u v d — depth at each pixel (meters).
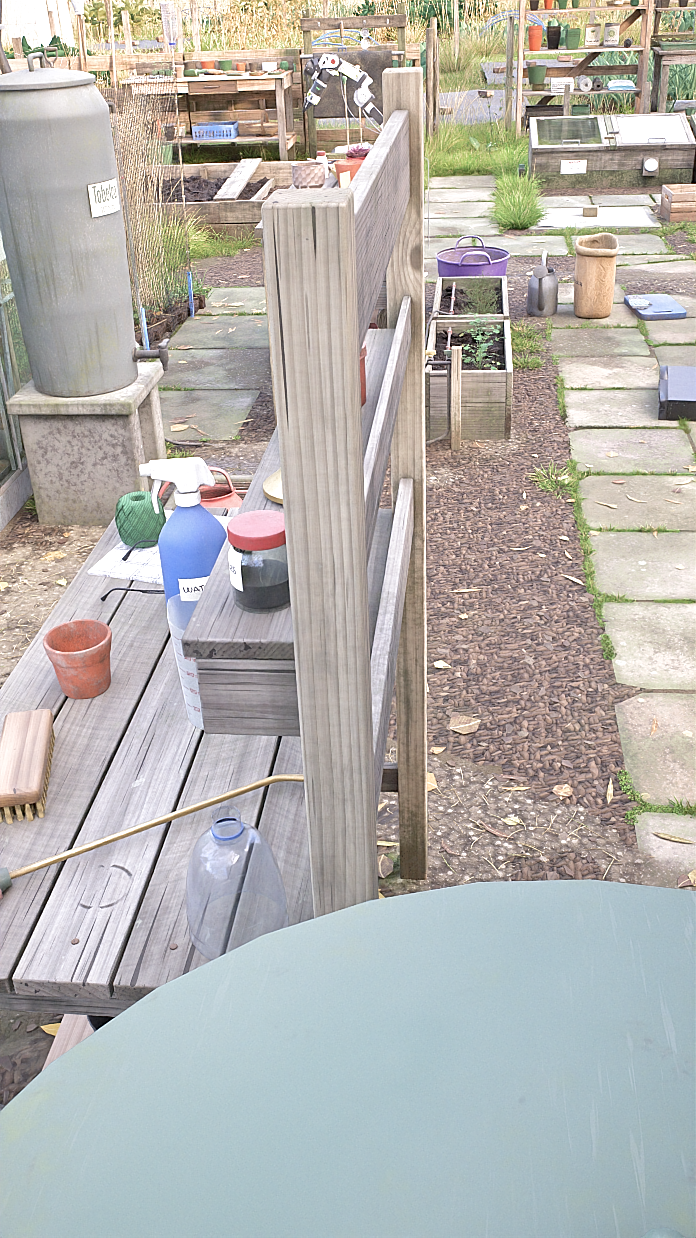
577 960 0.440
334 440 0.790
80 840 1.248
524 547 3.584
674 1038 0.402
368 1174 0.357
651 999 0.419
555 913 0.470
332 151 10.732
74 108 3.247
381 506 3.889
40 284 3.456
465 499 3.921
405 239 1.673
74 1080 0.411
